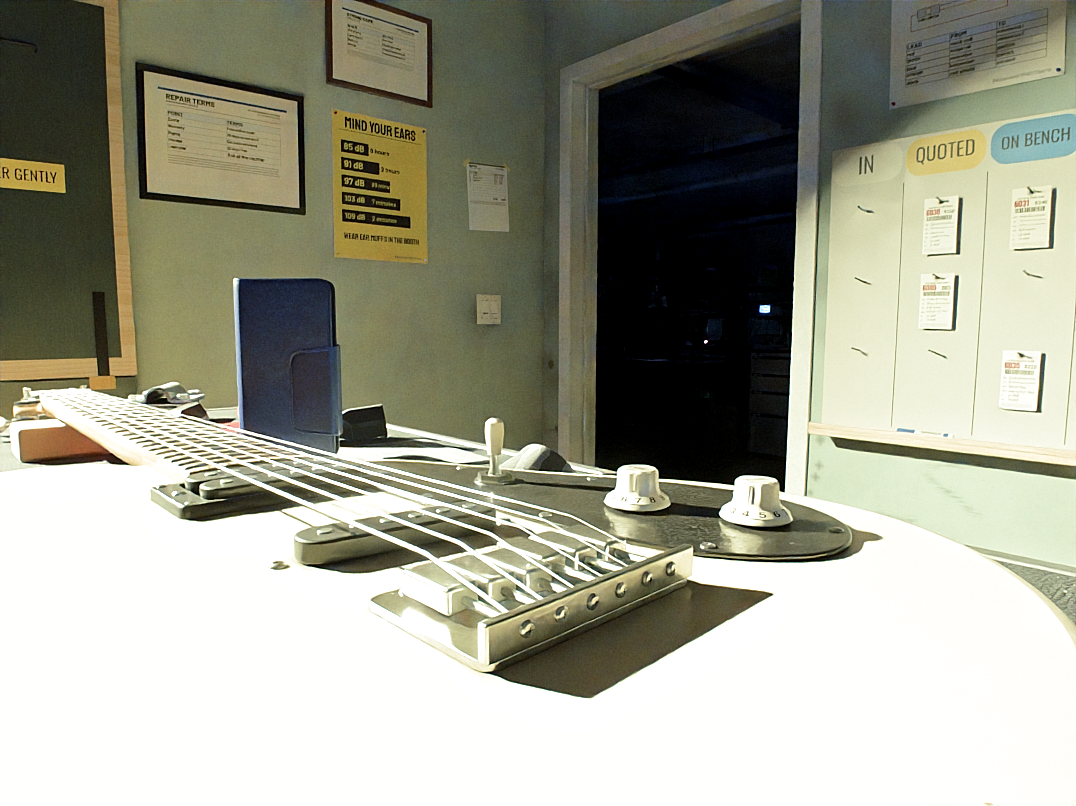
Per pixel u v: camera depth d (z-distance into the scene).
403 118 2.361
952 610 0.167
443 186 2.494
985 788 0.100
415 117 2.391
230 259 2.025
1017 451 1.531
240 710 0.122
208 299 1.994
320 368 0.558
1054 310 1.521
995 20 1.567
